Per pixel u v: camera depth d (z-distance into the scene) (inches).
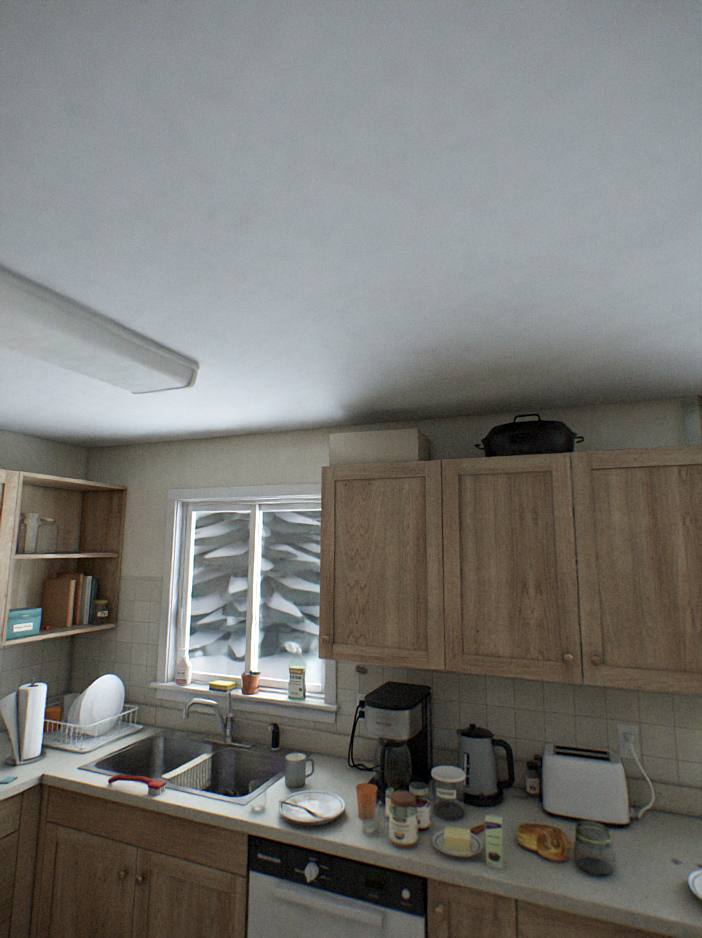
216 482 109.39
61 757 89.64
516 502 74.61
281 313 52.17
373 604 80.30
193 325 55.15
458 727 84.63
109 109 27.96
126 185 33.83
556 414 86.04
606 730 76.94
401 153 30.92
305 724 94.38
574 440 78.52
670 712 74.36
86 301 49.92
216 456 110.34
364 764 87.67
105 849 78.60
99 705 97.69
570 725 78.76
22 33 23.84
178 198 35.06
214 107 27.78
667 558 66.74
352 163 31.75
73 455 120.59
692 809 71.35
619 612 67.87
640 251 40.88
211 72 25.73
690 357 63.25
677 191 34.02
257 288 47.17
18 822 80.87
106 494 119.42
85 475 123.28
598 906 53.67
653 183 33.29
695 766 72.41
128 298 49.25
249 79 26.10
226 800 74.55
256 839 69.67
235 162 31.74
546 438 76.51
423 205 35.59
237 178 33.12
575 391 77.18
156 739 99.02
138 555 114.33
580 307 50.40
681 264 42.69
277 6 22.57
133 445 119.43
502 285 46.31
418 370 68.58
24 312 46.45
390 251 41.13
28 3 22.52
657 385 74.09
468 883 58.44
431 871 60.04
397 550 80.11
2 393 80.34
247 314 52.45
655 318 52.68
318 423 98.23
